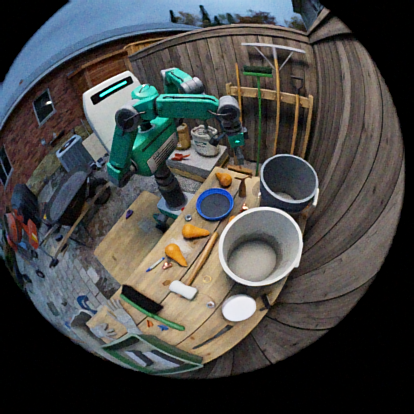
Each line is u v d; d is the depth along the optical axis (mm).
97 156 3042
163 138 898
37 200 2443
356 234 143
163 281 533
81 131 4199
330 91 491
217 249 610
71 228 1312
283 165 622
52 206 1315
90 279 1154
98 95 648
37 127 2527
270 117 1458
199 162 1907
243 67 1115
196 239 666
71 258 1374
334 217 340
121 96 782
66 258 1361
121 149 588
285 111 1300
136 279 546
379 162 91
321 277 212
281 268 364
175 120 1041
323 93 671
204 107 447
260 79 1222
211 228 692
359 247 99
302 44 641
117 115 471
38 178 2941
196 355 165
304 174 558
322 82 637
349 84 201
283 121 1391
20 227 861
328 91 531
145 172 830
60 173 3345
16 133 1606
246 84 1352
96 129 691
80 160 2843
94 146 2983
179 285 472
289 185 670
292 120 1313
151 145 820
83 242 1590
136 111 471
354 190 231
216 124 1955
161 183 1108
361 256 70
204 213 757
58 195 1437
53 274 1044
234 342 222
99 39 2908
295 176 615
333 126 518
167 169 1079
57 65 2005
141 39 4502
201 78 1577
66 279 1064
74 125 3887
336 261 183
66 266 1248
